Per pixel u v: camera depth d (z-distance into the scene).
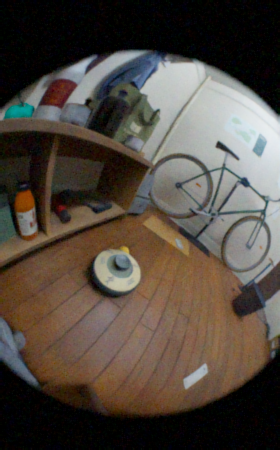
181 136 0.950
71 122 0.140
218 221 1.138
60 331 0.186
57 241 0.424
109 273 0.337
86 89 0.158
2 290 0.138
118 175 0.679
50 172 0.194
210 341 0.305
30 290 0.219
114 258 0.389
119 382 0.111
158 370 0.173
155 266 0.602
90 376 0.103
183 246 0.956
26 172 0.307
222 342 0.297
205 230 1.264
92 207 0.574
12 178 0.249
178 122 0.815
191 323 0.384
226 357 0.197
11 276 0.195
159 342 0.277
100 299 0.338
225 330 0.375
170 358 0.223
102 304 0.327
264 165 0.509
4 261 0.161
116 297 0.372
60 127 0.113
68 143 0.362
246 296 0.509
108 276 0.330
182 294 0.517
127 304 0.368
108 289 0.315
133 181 0.647
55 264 0.344
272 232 0.703
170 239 0.936
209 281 0.726
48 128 0.094
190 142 0.937
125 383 0.111
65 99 0.076
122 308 0.347
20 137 0.135
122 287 0.329
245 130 0.437
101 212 0.602
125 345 0.237
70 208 0.498
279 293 0.601
